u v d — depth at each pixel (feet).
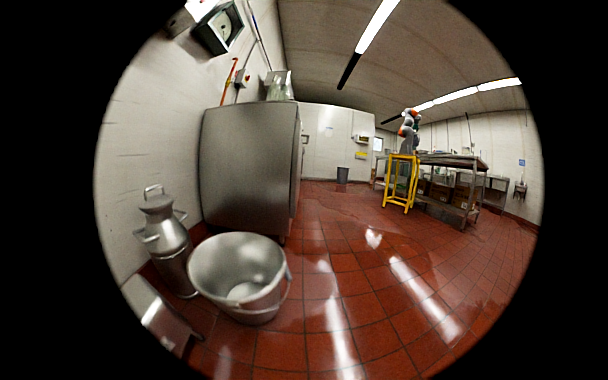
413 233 3.015
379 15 1.619
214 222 2.068
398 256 2.112
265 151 1.967
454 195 3.589
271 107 1.840
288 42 4.428
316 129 11.674
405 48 3.357
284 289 1.364
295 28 3.283
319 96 12.254
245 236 1.326
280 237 2.343
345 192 8.241
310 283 1.540
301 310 1.057
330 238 2.880
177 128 1.123
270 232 2.222
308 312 1.037
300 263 1.967
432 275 1.346
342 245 2.611
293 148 2.023
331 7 1.764
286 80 3.875
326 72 7.810
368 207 5.418
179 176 1.368
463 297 0.536
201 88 1.328
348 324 0.856
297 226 3.337
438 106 7.781
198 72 1.030
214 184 1.947
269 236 2.677
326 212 4.554
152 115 0.521
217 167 1.903
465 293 0.576
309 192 7.434
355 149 12.397
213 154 1.850
